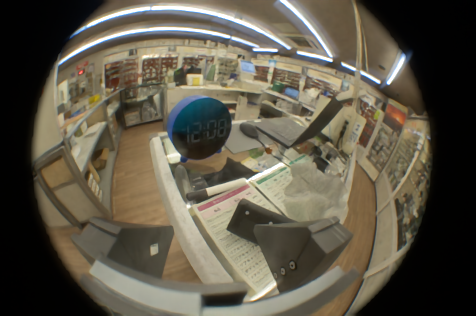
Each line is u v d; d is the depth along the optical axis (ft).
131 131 7.052
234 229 0.585
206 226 0.679
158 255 0.218
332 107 1.102
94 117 3.279
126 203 3.234
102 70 6.236
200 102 0.835
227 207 0.813
